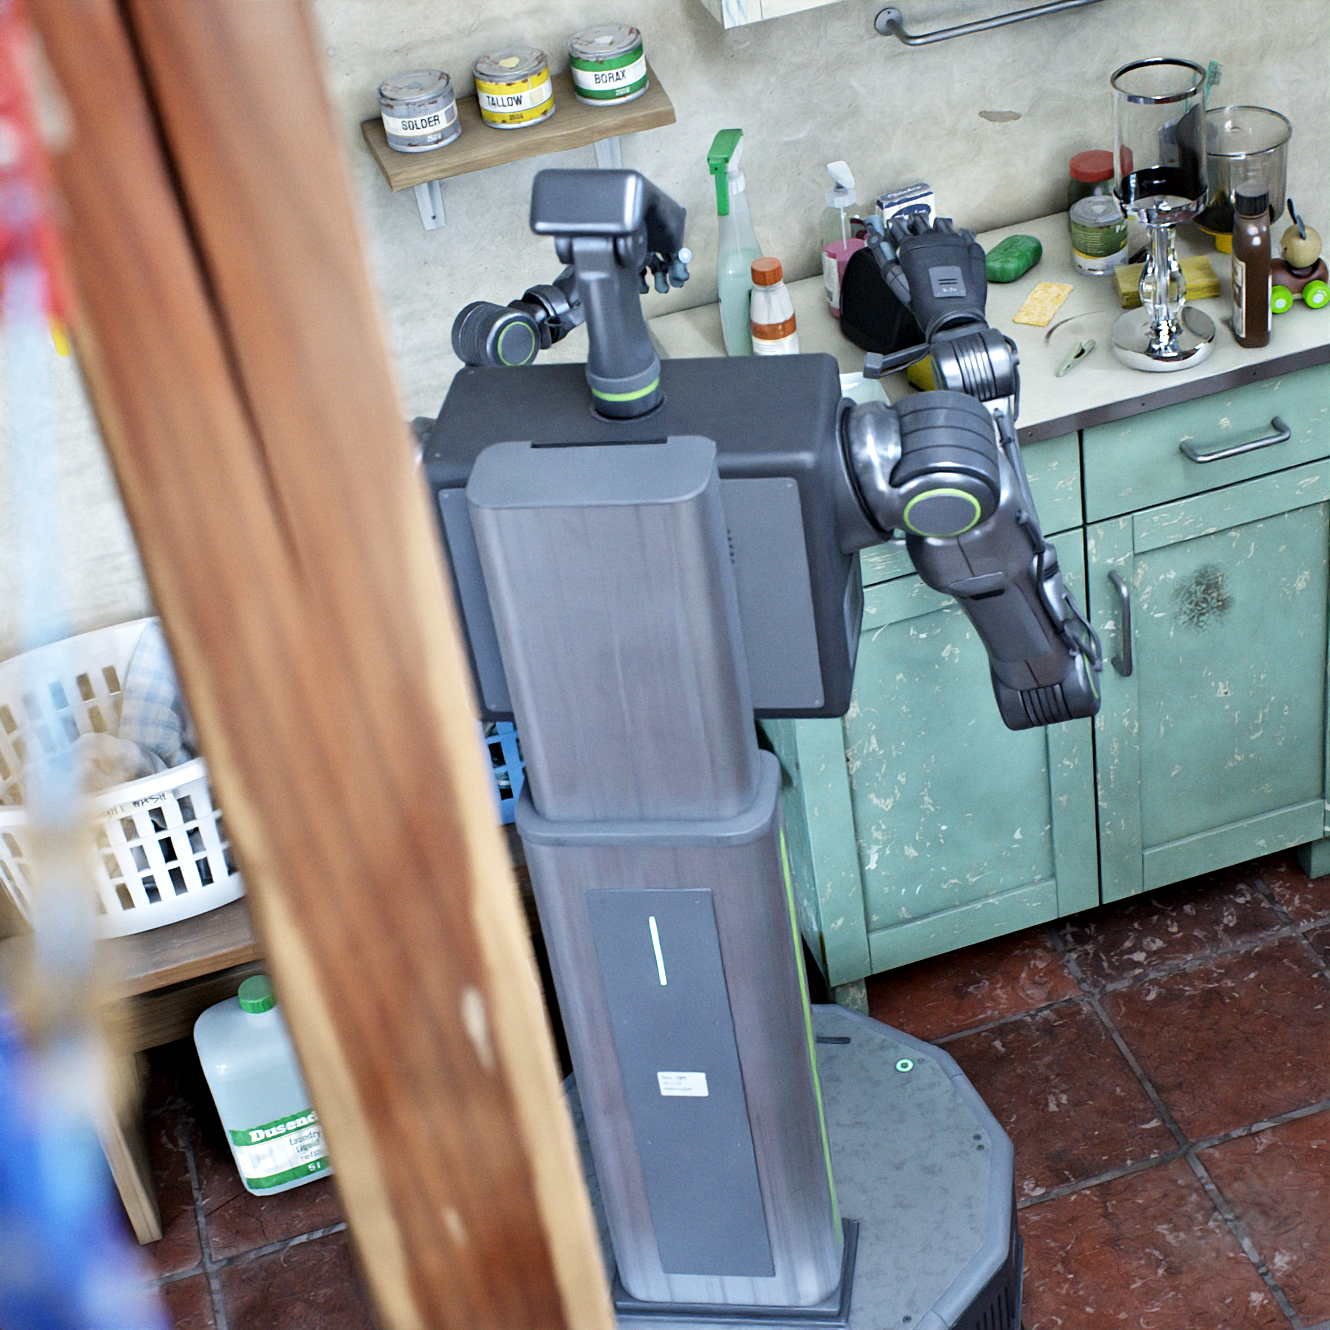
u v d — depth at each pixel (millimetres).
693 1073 2413
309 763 895
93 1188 3255
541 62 2788
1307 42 3164
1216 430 2898
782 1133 2452
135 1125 3211
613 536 2060
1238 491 2957
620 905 2291
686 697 2153
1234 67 3154
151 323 785
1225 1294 2887
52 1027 308
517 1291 1078
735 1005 2351
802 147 3046
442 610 876
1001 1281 2680
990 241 3151
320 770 898
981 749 3079
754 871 2251
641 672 2143
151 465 812
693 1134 2467
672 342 3052
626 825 2246
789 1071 2407
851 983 3275
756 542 2187
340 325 804
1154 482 2915
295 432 820
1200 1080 3152
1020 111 3103
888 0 2971
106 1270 269
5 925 3004
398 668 883
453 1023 983
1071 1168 3066
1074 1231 2988
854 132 3055
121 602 3129
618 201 2077
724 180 2852
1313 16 3146
